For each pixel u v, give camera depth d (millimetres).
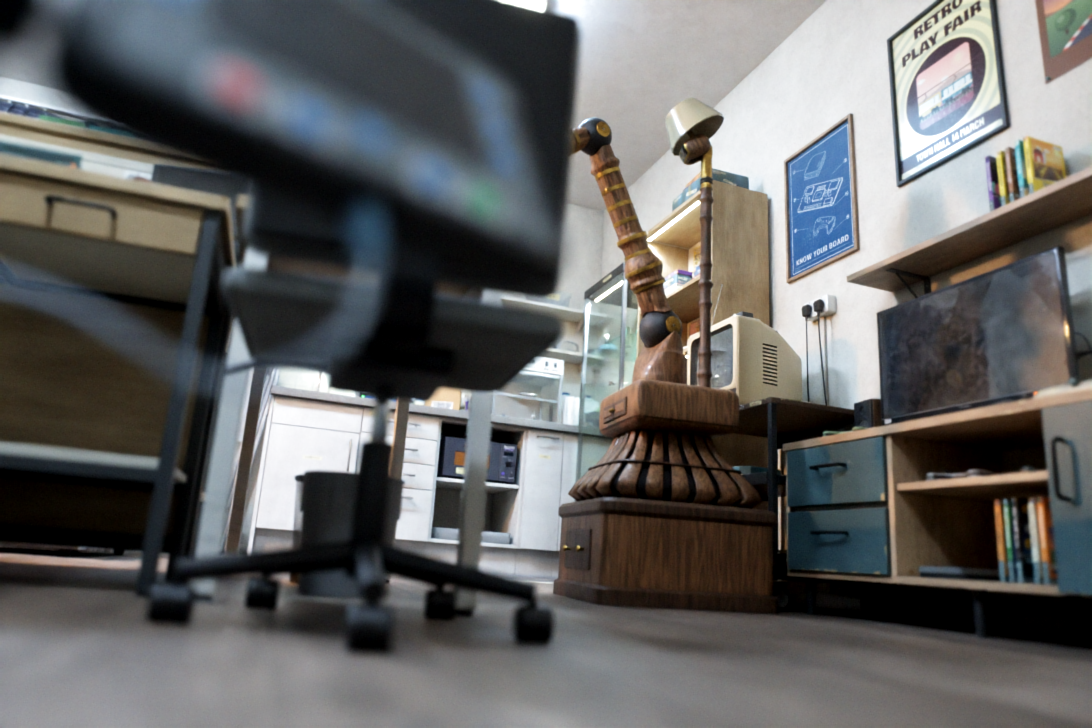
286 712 527
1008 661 1226
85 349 1760
